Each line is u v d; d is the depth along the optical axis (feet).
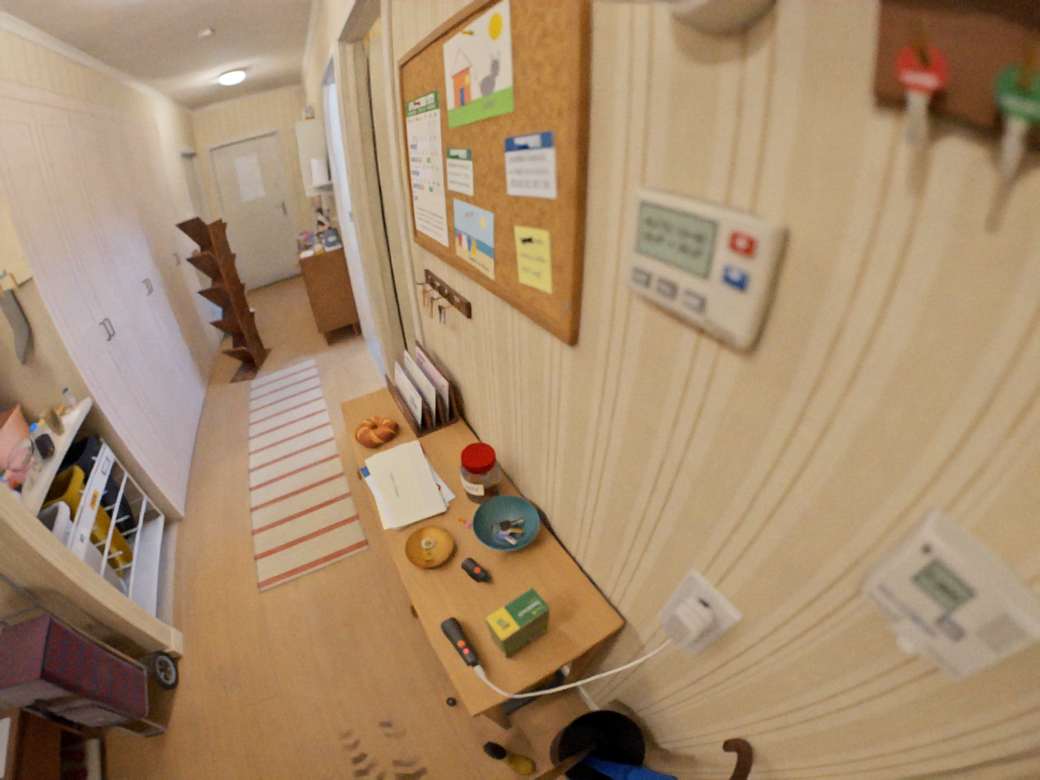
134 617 2.664
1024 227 0.242
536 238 1.420
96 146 3.294
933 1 0.178
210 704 2.794
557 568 2.168
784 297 0.721
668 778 1.367
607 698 2.796
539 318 1.583
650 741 2.280
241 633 3.689
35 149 1.783
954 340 0.415
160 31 2.935
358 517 5.444
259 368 8.942
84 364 3.174
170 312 6.716
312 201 13.402
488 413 2.750
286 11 4.339
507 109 1.245
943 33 0.197
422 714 3.260
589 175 1.100
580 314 1.420
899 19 0.240
